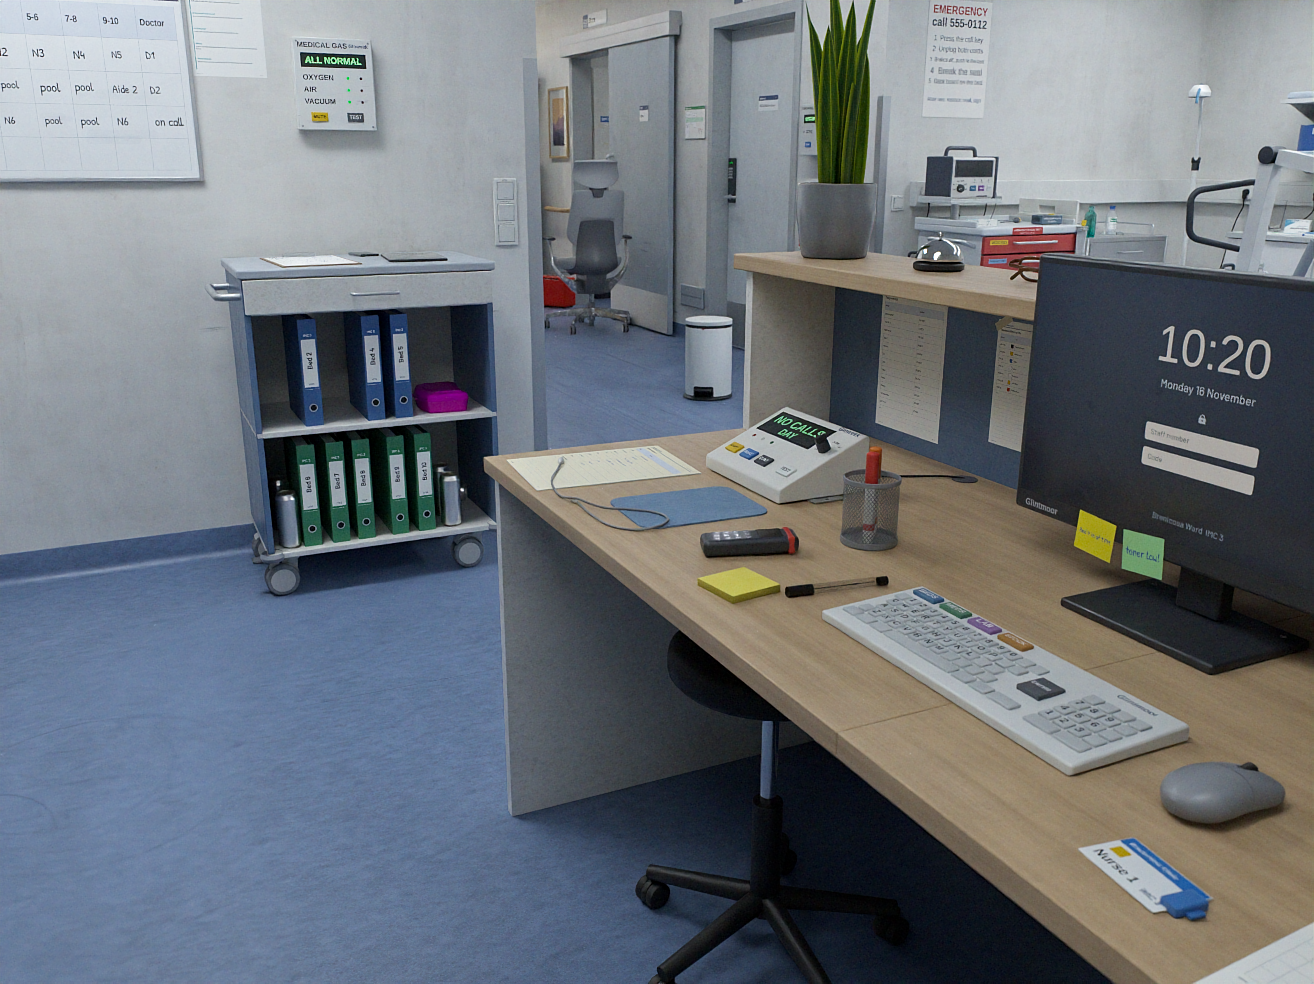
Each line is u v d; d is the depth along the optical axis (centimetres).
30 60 316.2
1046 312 144.2
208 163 343.6
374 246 371.4
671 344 807.1
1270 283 115.9
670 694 236.8
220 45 336.7
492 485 361.1
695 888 193.3
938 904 201.3
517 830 223.0
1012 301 153.7
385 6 353.7
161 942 190.8
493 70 373.2
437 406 348.1
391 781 240.3
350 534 351.7
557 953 188.5
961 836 92.7
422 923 195.8
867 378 222.2
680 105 796.9
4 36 312.2
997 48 615.4
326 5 346.4
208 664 295.5
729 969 185.0
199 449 364.2
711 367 616.0
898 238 619.8
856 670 121.2
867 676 119.8
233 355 361.2
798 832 222.7
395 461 345.5
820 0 631.9
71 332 339.4
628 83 851.1
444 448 393.1
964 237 571.1
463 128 373.9
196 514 369.1
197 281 350.9
